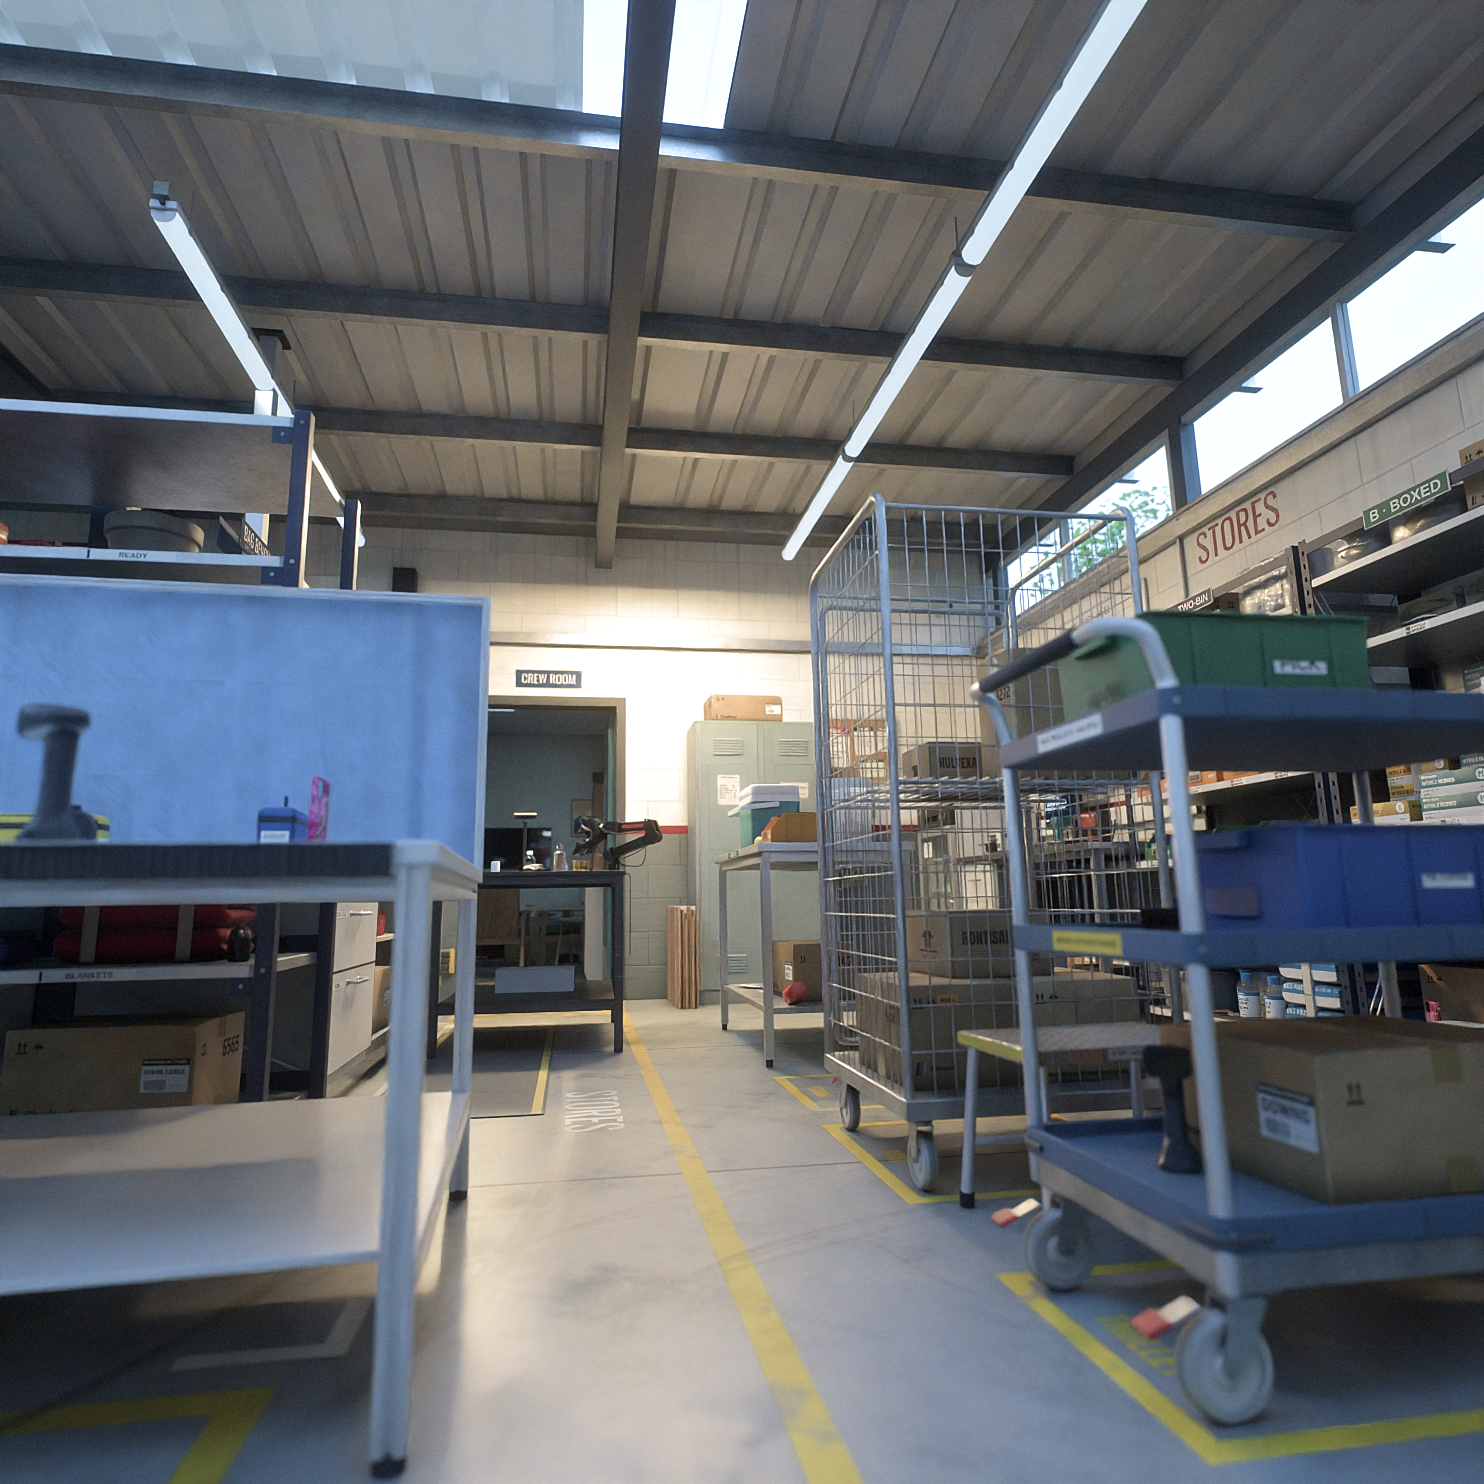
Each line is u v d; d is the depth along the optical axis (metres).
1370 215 3.821
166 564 2.324
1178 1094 1.479
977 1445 1.120
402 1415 1.086
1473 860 1.390
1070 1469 1.070
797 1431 1.154
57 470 2.638
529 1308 1.521
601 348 4.807
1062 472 6.076
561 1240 1.827
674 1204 2.033
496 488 6.386
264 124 3.400
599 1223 1.920
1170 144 3.597
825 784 2.815
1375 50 3.169
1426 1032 1.474
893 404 5.387
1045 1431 1.147
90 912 2.245
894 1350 1.359
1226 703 1.284
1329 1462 1.075
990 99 3.381
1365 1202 1.276
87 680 2.176
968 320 4.615
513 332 4.414
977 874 5.821
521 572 6.755
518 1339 1.413
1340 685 1.455
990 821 6.226
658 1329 1.438
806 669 6.972
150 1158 1.589
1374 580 3.328
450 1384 1.283
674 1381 1.281
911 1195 2.066
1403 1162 1.298
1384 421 3.667
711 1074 3.560
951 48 3.175
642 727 6.693
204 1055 2.263
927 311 3.888
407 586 6.492
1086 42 2.683
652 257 4.178
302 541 2.377
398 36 3.070
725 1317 1.476
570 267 4.183
